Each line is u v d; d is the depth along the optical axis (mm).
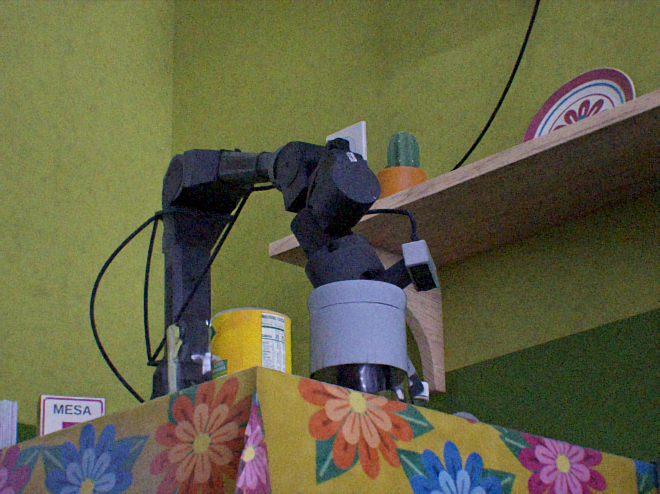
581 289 2356
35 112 2908
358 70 2794
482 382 2445
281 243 2487
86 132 2978
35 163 2879
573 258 2380
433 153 2626
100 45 3055
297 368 2732
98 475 1527
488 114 2562
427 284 1853
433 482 1517
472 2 2641
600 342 2310
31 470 1604
